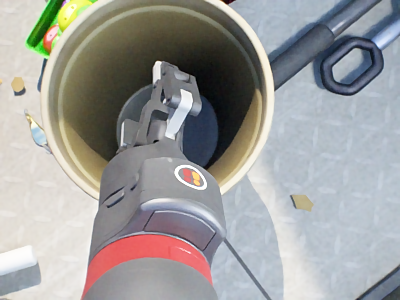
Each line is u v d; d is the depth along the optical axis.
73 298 0.991
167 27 0.905
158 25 0.901
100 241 0.504
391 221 0.999
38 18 0.997
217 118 1.013
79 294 0.992
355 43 1.008
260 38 1.040
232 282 0.991
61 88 0.855
